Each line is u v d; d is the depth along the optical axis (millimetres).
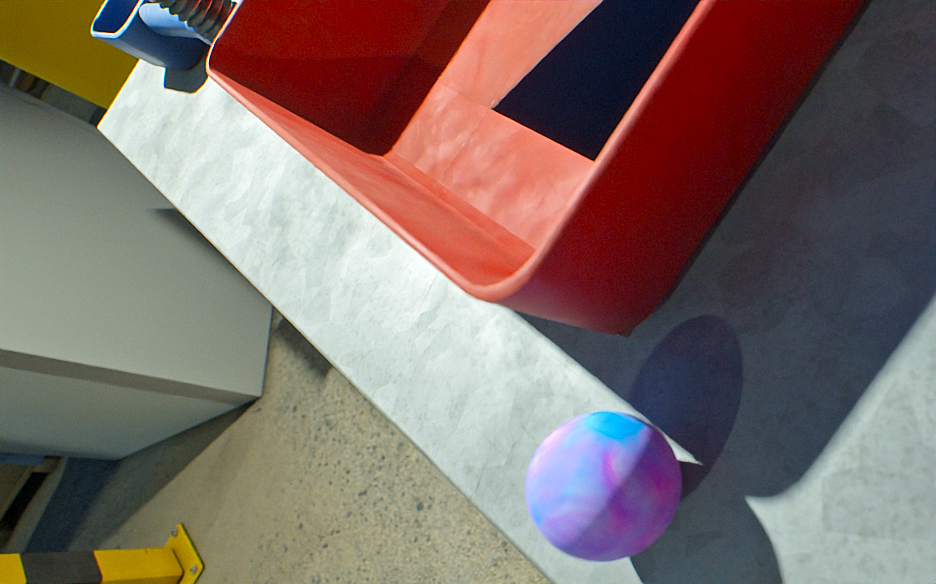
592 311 115
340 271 204
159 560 1228
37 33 595
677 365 134
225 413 1364
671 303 140
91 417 1248
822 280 124
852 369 116
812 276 126
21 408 1148
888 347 114
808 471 114
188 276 1239
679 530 123
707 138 111
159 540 1336
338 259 207
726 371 128
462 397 161
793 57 120
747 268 133
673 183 110
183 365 1183
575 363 147
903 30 133
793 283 127
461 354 166
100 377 1091
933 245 116
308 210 225
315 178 230
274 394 1299
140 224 1180
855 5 130
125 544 1394
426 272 183
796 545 111
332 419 1185
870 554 105
